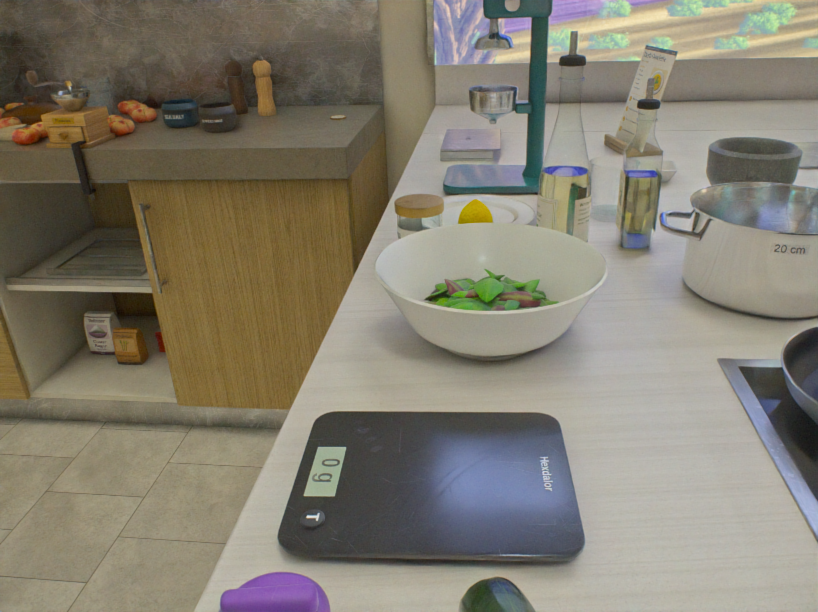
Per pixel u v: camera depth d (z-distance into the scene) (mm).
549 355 735
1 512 1871
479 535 480
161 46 2184
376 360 739
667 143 1579
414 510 505
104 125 1829
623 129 1559
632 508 524
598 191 1262
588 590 456
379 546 475
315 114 2070
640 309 825
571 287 770
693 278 844
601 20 1989
